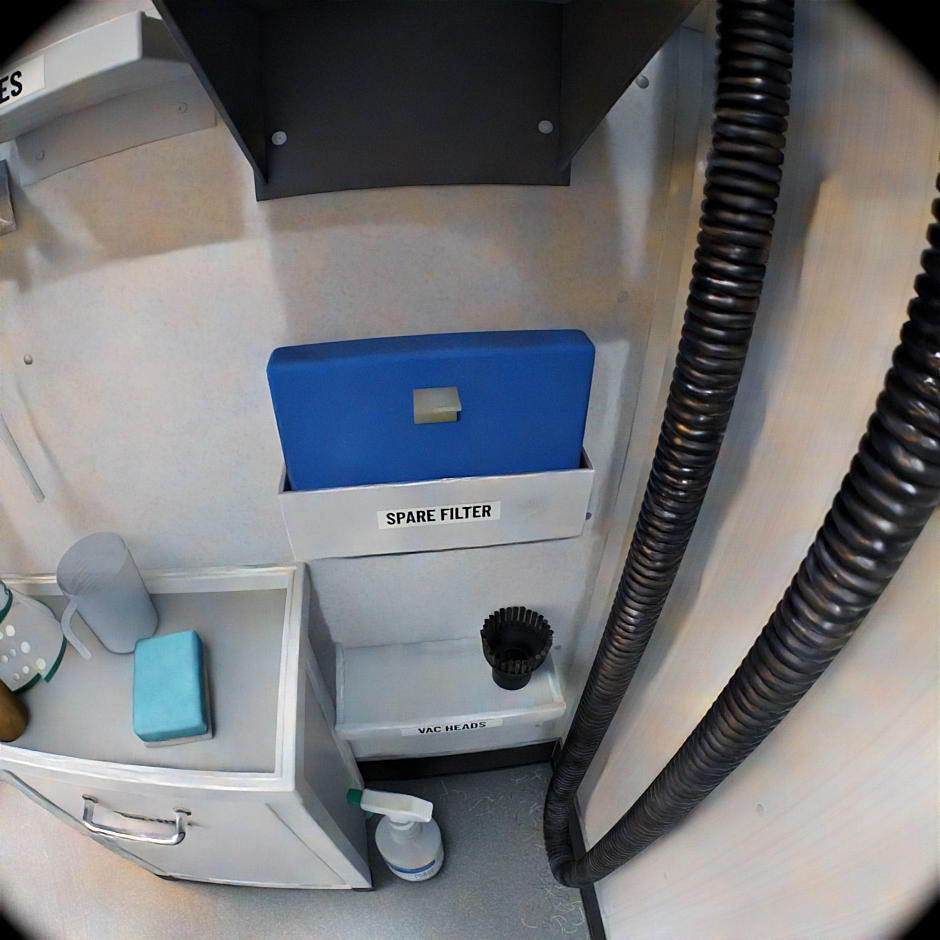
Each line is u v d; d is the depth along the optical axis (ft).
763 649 0.695
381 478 1.319
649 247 1.158
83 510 1.407
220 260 1.052
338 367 1.122
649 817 1.099
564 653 2.156
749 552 1.051
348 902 2.210
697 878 1.176
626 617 1.282
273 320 1.165
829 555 0.557
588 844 2.211
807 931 0.672
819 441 0.805
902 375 0.413
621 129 0.971
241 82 0.685
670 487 1.029
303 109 0.865
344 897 2.230
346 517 1.336
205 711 1.209
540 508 1.399
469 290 1.187
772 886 0.835
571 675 2.268
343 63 0.814
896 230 0.535
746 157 0.624
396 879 2.331
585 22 0.700
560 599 1.921
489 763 2.770
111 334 1.102
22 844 2.048
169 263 1.030
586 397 1.249
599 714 1.578
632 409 1.447
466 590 1.822
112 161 0.848
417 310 1.203
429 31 0.792
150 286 1.053
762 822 0.926
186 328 1.136
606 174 1.039
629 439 1.503
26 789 1.287
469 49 0.826
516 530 1.437
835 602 0.558
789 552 0.911
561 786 1.993
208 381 1.231
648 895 1.491
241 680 1.342
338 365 1.121
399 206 1.044
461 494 1.337
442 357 1.142
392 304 1.185
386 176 0.984
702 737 0.870
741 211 0.680
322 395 1.158
